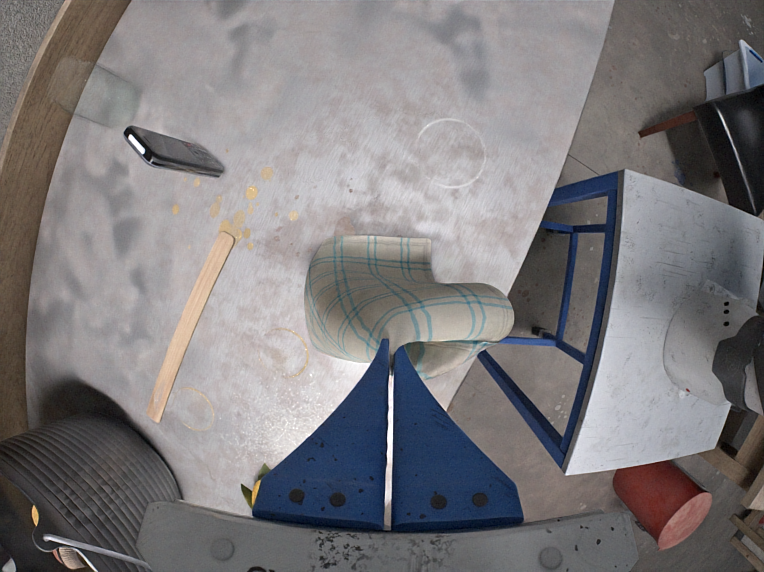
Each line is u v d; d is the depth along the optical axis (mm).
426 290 208
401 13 327
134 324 382
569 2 316
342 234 364
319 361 383
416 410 116
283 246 366
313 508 81
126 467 328
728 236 349
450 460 95
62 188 358
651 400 383
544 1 317
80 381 398
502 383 712
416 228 362
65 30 248
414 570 60
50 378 400
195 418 398
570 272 1059
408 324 161
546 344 1093
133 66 335
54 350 393
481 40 330
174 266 371
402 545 65
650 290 362
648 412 386
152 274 373
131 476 325
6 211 290
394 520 81
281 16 328
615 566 53
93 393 400
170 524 65
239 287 373
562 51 328
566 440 421
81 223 365
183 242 367
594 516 67
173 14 325
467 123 345
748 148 694
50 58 252
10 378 363
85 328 385
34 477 204
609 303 372
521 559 59
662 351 373
